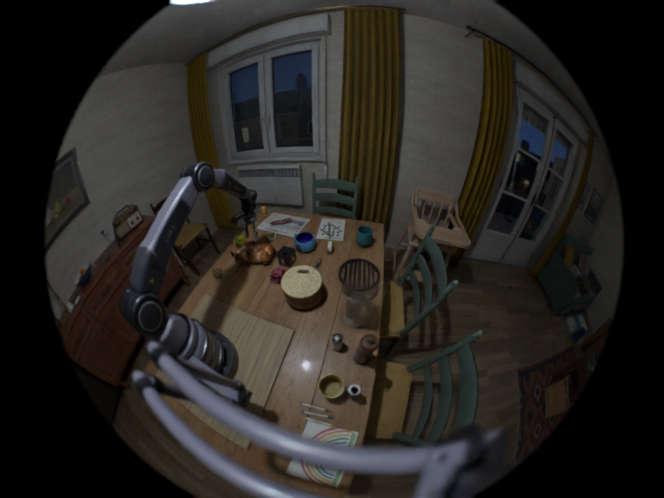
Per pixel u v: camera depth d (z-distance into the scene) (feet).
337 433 0.943
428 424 2.037
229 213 6.688
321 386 1.256
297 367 1.485
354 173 4.683
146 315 0.602
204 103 3.703
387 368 2.203
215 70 3.235
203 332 1.121
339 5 1.551
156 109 2.635
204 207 6.582
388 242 6.552
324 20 1.949
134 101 1.596
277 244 3.000
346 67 2.860
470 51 1.716
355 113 3.544
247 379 1.286
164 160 3.907
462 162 4.059
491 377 2.463
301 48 2.950
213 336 1.270
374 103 3.288
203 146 4.793
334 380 1.375
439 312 4.395
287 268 2.571
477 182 3.688
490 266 5.696
